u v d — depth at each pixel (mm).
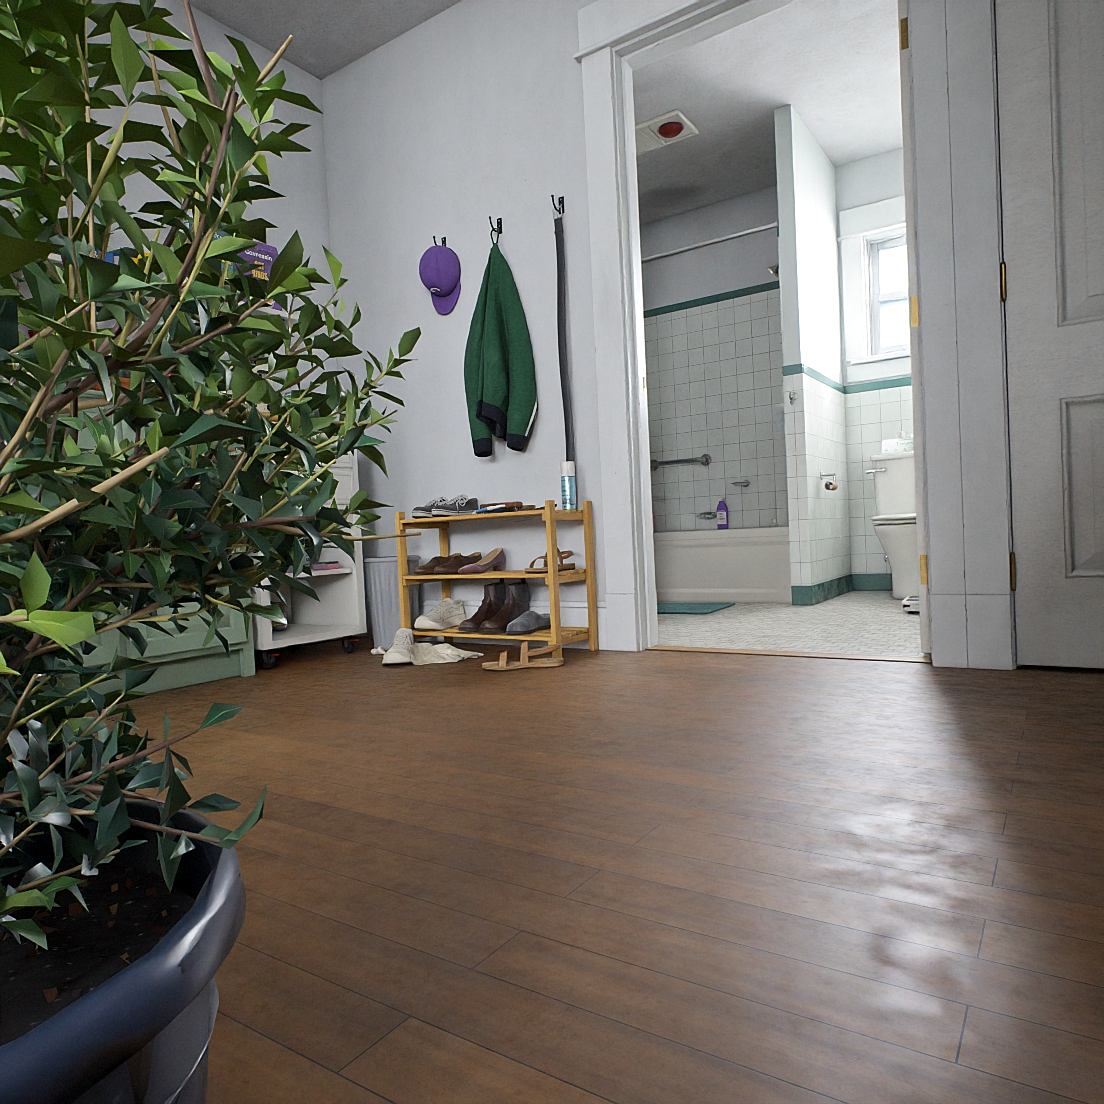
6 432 183
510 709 1859
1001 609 2036
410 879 949
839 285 4539
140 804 432
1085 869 889
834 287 4446
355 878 959
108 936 344
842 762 1326
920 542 2283
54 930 346
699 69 3491
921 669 2102
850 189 4479
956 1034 617
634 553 2657
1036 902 819
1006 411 2031
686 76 3540
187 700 2171
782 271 3874
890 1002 662
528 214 2846
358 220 3343
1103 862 904
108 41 2666
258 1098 583
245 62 286
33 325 374
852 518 4554
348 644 2951
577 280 2743
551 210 2789
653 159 4317
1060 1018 630
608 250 2643
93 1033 238
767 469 4824
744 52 3381
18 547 281
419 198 3140
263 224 254
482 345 2867
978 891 849
